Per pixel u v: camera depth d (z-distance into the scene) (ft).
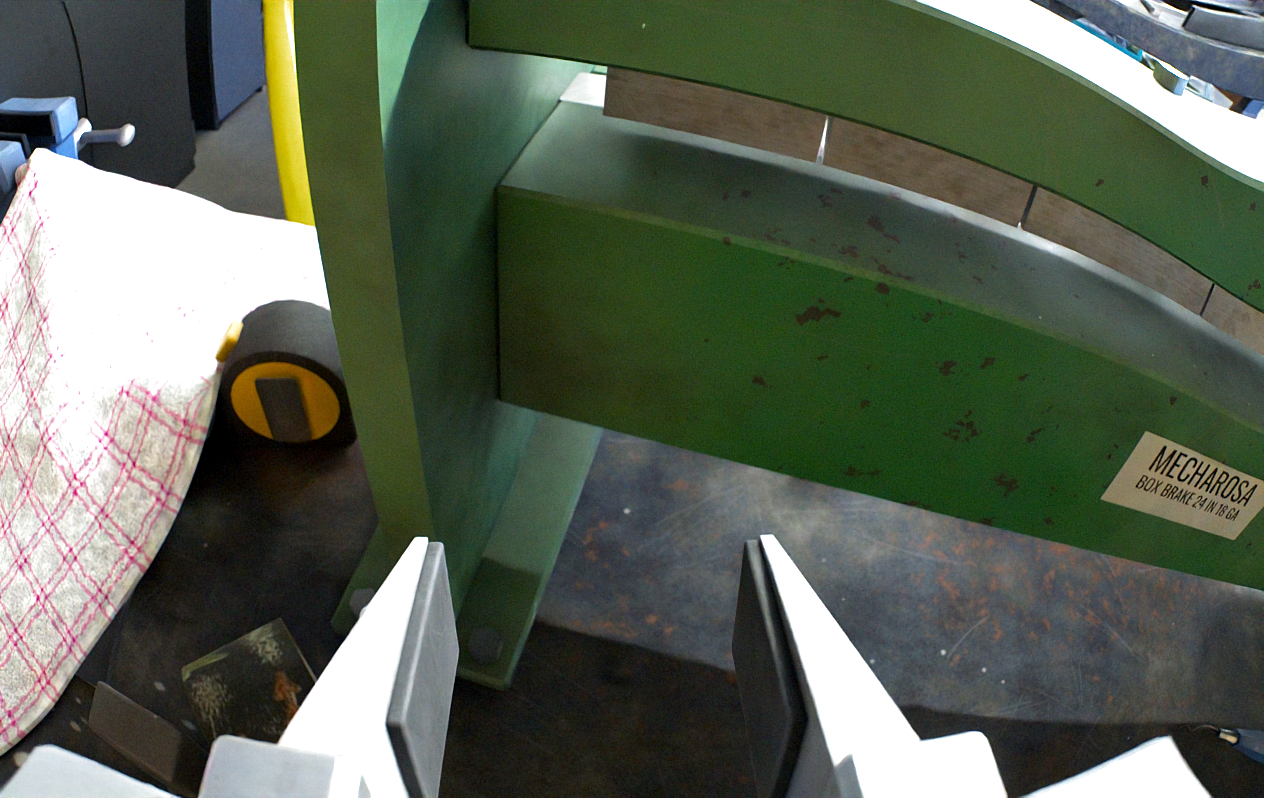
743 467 1.492
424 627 0.294
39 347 1.318
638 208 0.870
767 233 0.861
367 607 0.291
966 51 0.530
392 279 0.696
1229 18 5.541
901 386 0.933
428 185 0.705
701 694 1.196
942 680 1.225
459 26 0.650
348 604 1.205
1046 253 0.916
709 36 0.592
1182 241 0.558
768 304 0.901
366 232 0.662
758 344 0.948
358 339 0.767
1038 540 1.426
